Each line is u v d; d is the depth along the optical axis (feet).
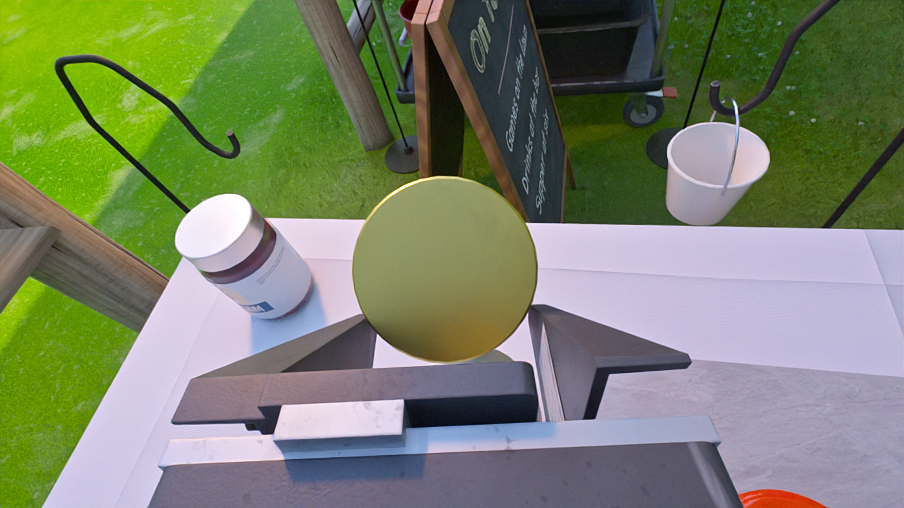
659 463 0.246
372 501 0.241
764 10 5.615
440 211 0.533
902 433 1.004
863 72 4.769
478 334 0.528
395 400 0.268
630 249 1.394
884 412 1.032
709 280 1.292
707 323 1.226
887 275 1.206
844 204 1.695
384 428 0.256
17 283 1.859
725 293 1.262
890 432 1.009
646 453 0.250
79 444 1.386
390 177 5.248
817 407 1.062
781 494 0.618
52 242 1.977
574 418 0.368
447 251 0.532
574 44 4.266
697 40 5.545
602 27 4.021
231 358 1.451
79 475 1.330
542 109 3.408
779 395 1.091
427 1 1.779
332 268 1.574
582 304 1.325
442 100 2.605
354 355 0.502
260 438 0.273
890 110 4.429
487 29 2.290
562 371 0.406
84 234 2.115
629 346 0.326
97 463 1.340
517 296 0.525
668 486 0.237
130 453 1.337
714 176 1.826
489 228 0.528
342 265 1.573
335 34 4.369
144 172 2.020
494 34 2.397
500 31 2.508
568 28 4.109
